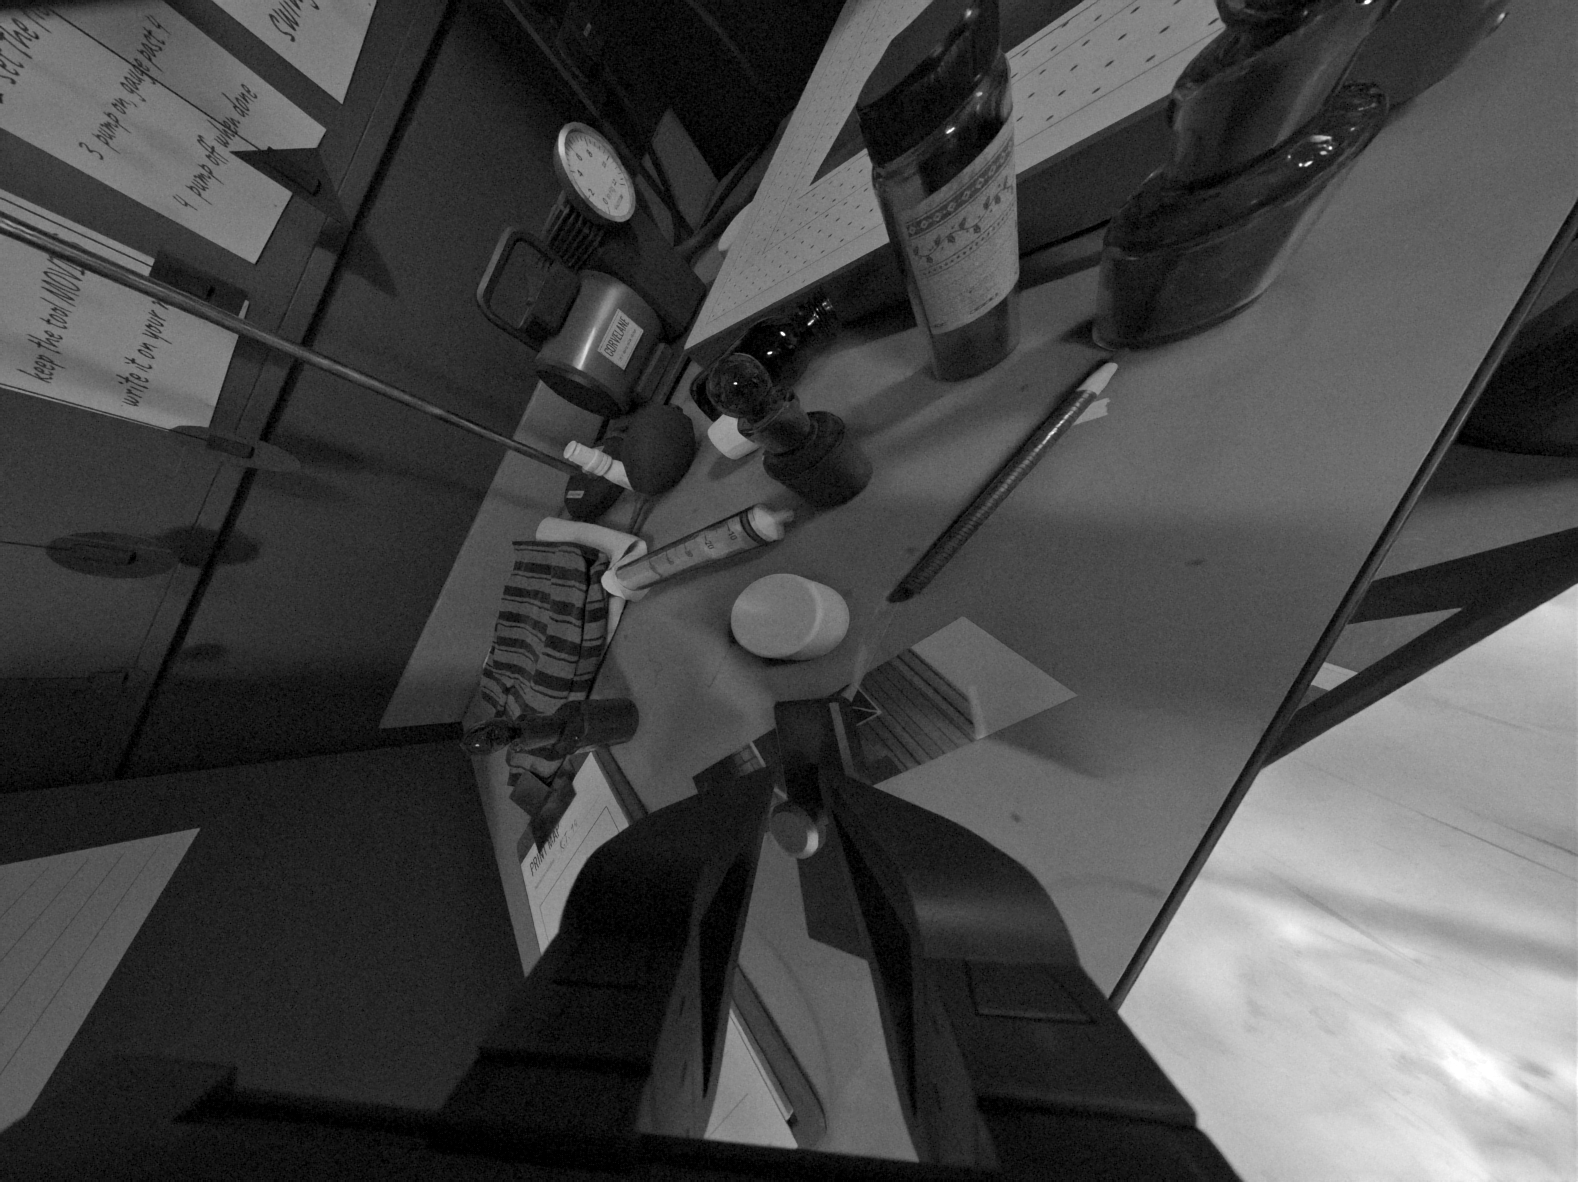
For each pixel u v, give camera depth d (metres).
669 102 0.400
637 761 0.218
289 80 0.253
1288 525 0.086
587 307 0.285
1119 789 0.091
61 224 0.222
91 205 0.226
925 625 0.134
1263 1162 0.149
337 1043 0.200
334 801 0.346
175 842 0.274
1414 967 0.141
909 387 0.170
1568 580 0.145
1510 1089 0.126
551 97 0.333
